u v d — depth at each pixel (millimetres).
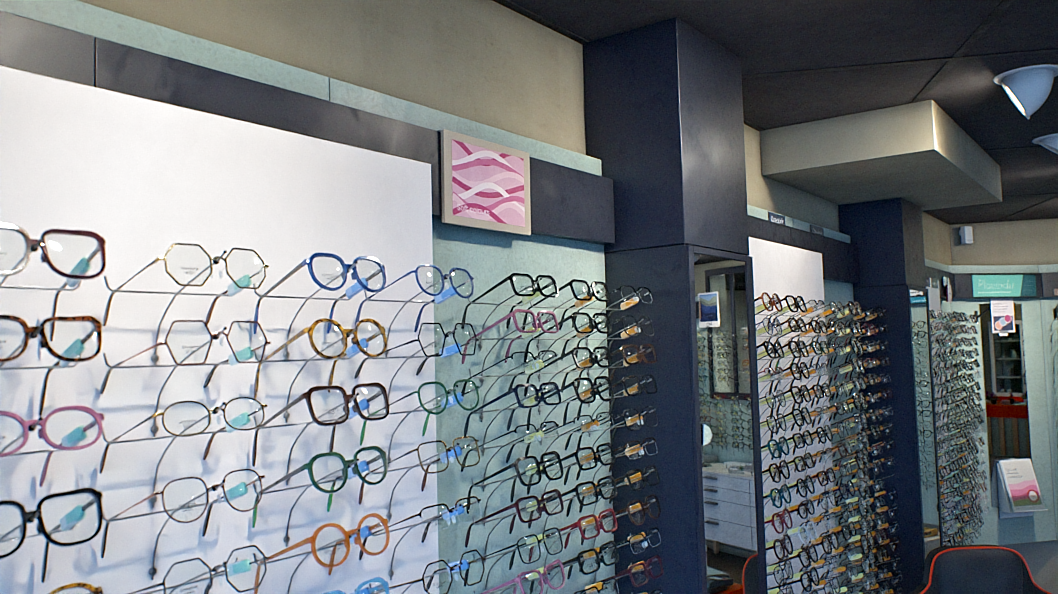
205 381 1068
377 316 1315
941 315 3945
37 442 912
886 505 3400
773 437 2572
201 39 1162
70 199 955
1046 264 5249
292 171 1203
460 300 1555
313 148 1235
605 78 1984
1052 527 5110
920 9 1879
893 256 3420
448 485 1499
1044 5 1875
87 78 1004
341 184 1274
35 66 958
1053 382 5162
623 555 1907
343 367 1255
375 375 1304
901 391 3382
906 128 2619
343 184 1277
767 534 2489
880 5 1850
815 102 2584
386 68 1503
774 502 2189
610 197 1944
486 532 1572
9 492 887
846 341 3319
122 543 978
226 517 1086
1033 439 5125
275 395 1157
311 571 1186
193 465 1054
